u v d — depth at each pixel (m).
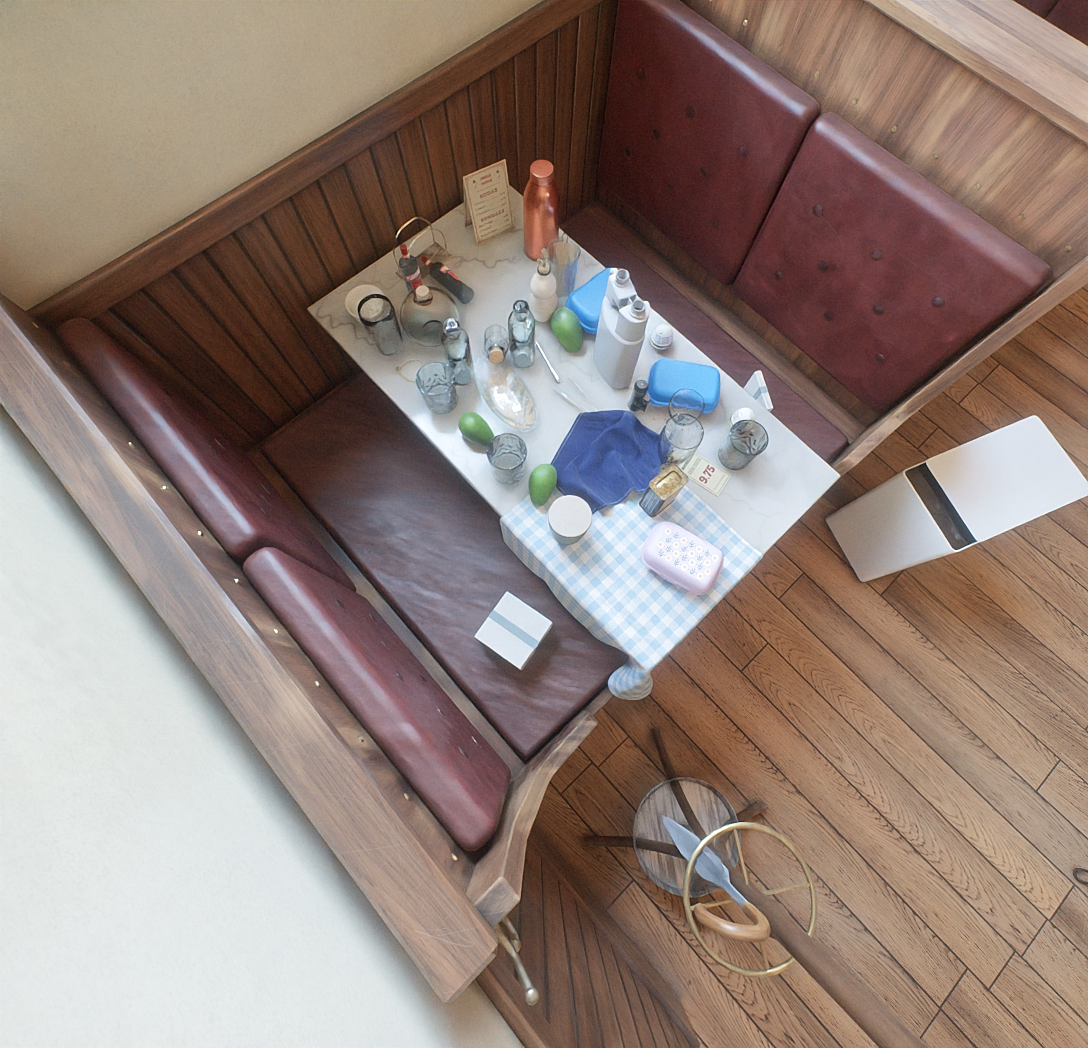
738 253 1.435
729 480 1.190
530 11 1.147
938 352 1.199
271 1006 0.394
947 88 0.946
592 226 1.720
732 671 1.806
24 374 0.674
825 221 1.195
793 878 1.638
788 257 1.326
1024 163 0.935
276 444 1.490
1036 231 0.983
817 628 1.851
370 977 0.508
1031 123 0.897
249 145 0.972
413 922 0.519
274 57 0.903
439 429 1.211
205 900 0.413
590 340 1.283
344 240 1.254
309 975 0.446
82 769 0.408
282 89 0.944
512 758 1.311
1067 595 1.900
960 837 1.679
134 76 0.804
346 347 1.265
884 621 1.862
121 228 0.930
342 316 1.289
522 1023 0.655
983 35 0.875
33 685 0.429
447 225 1.370
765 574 1.901
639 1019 1.124
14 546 0.542
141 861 0.392
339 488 1.458
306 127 1.016
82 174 0.844
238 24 0.842
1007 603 1.888
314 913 0.508
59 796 0.376
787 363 1.634
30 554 0.554
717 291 1.667
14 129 0.761
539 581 1.398
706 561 1.069
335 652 0.772
